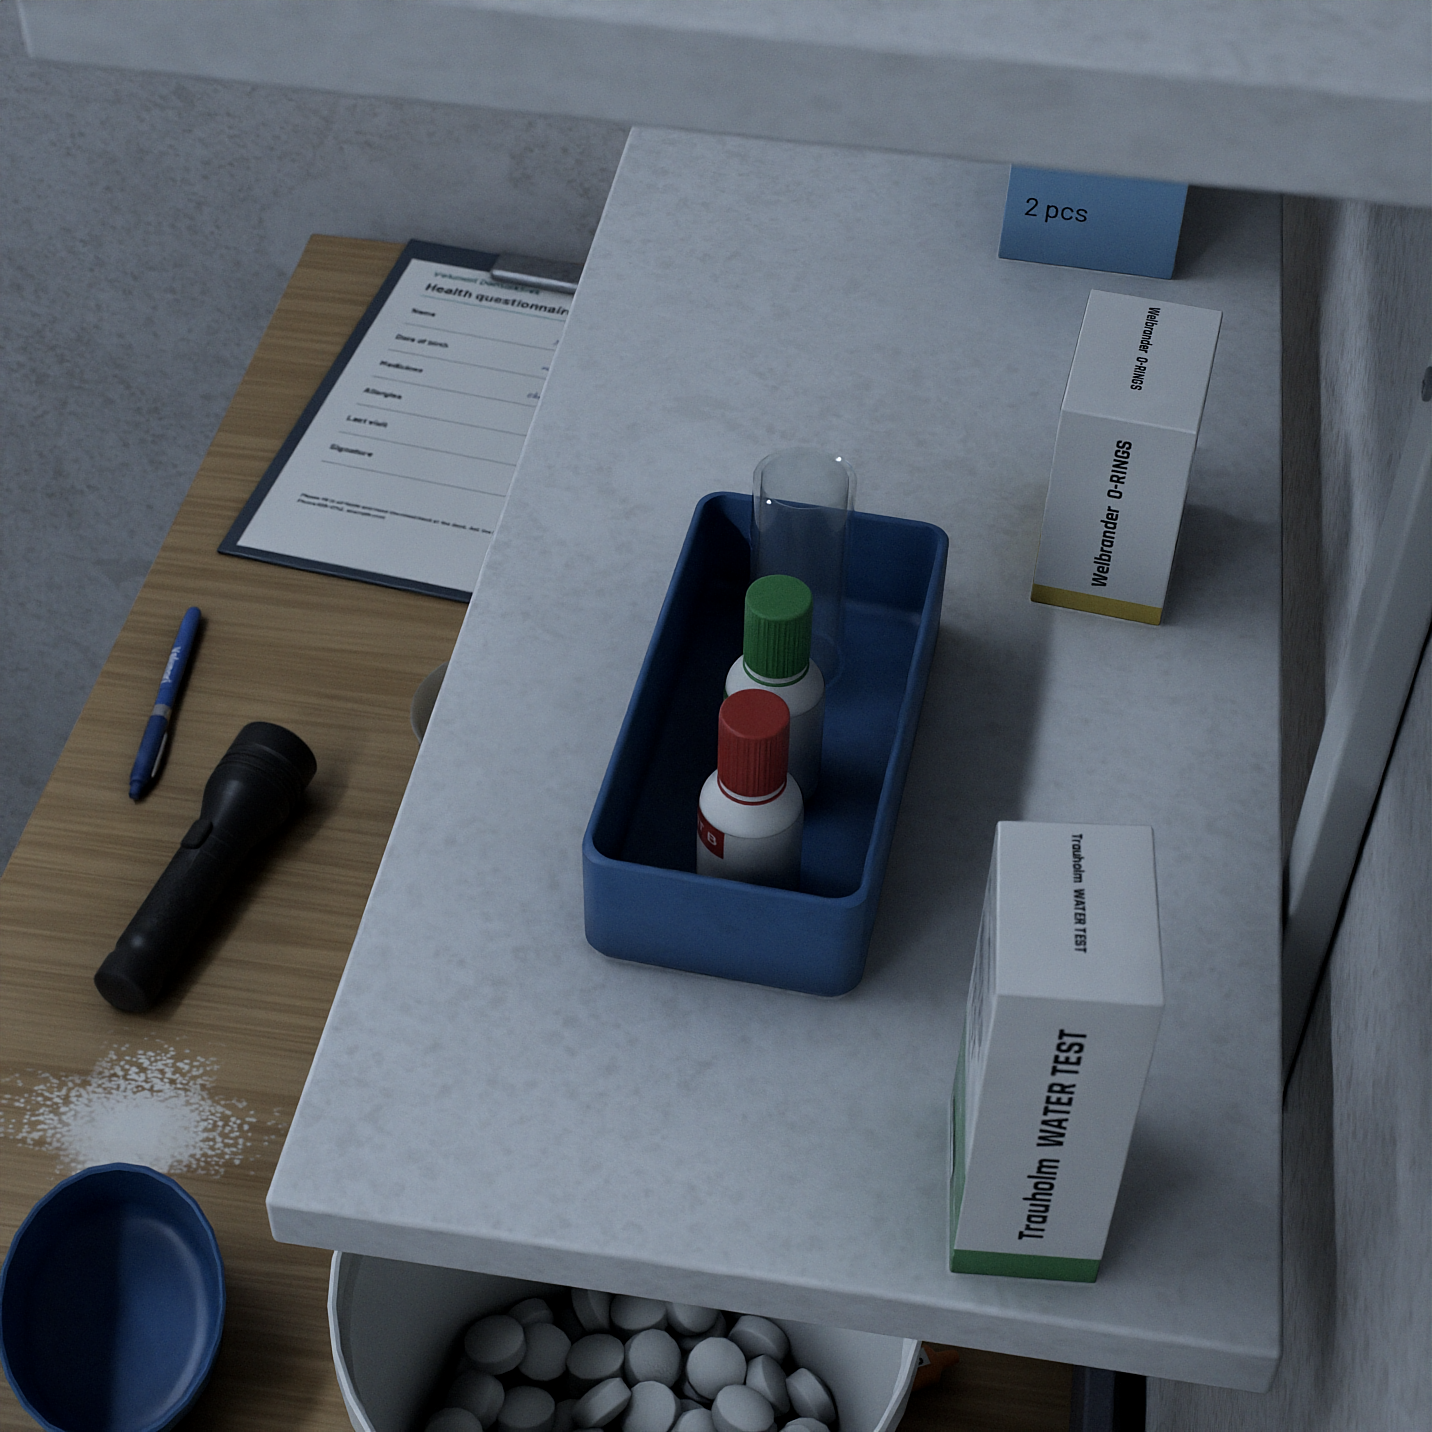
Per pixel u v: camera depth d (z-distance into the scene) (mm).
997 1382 1039
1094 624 741
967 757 702
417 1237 594
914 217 890
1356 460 747
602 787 637
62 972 1183
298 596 1371
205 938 1199
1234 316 851
